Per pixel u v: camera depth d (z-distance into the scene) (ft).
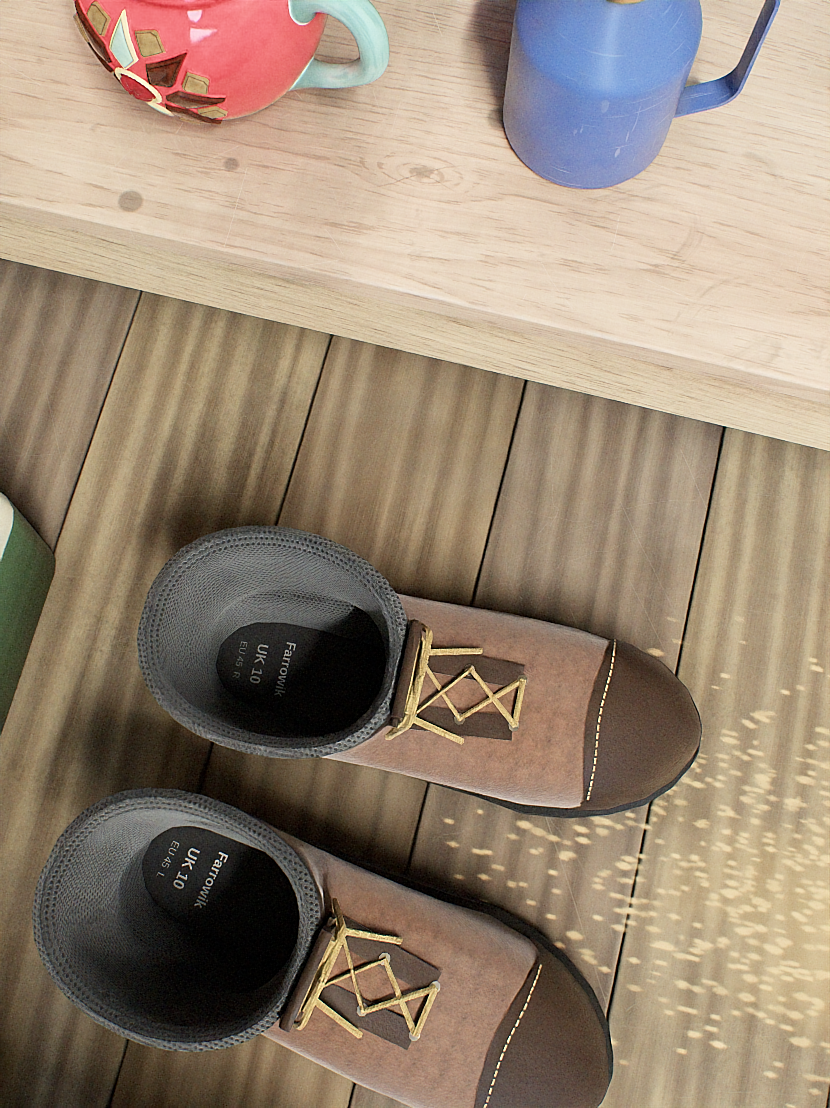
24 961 2.087
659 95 1.385
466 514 2.299
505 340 1.682
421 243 1.563
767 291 1.546
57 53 1.638
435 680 1.797
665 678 1.951
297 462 2.326
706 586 2.261
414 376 2.372
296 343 2.387
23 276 2.427
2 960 2.087
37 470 2.320
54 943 1.507
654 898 2.115
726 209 1.576
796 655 2.227
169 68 1.373
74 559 2.273
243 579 1.795
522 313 1.537
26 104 1.617
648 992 2.075
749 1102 2.028
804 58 1.637
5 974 2.081
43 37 1.645
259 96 1.481
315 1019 1.694
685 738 1.934
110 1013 1.481
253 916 1.969
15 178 1.588
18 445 2.334
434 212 1.574
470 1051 1.731
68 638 2.234
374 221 1.571
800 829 2.146
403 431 2.343
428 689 1.803
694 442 2.336
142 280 1.805
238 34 1.356
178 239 1.567
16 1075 2.038
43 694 2.207
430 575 2.269
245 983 1.777
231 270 1.682
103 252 1.734
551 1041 1.765
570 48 1.339
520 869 2.129
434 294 1.544
